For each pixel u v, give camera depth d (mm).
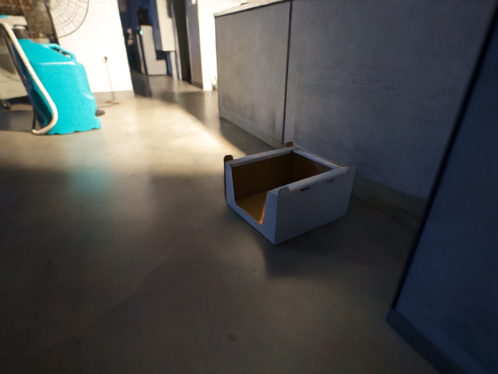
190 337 720
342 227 1154
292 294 844
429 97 986
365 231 1129
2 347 696
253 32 1998
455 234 554
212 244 1055
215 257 991
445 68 922
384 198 1250
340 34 1290
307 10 1455
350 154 1383
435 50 938
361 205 1312
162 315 778
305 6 1462
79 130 2391
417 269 648
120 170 1674
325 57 1405
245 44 2143
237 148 2031
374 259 982
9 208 1285
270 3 1728
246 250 1024
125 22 11533
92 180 1551
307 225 1108
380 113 1180
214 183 1518
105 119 2813
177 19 5406
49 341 710
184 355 678
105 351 687
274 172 1405
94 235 1104
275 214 993
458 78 893
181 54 5693
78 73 2246
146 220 1199
